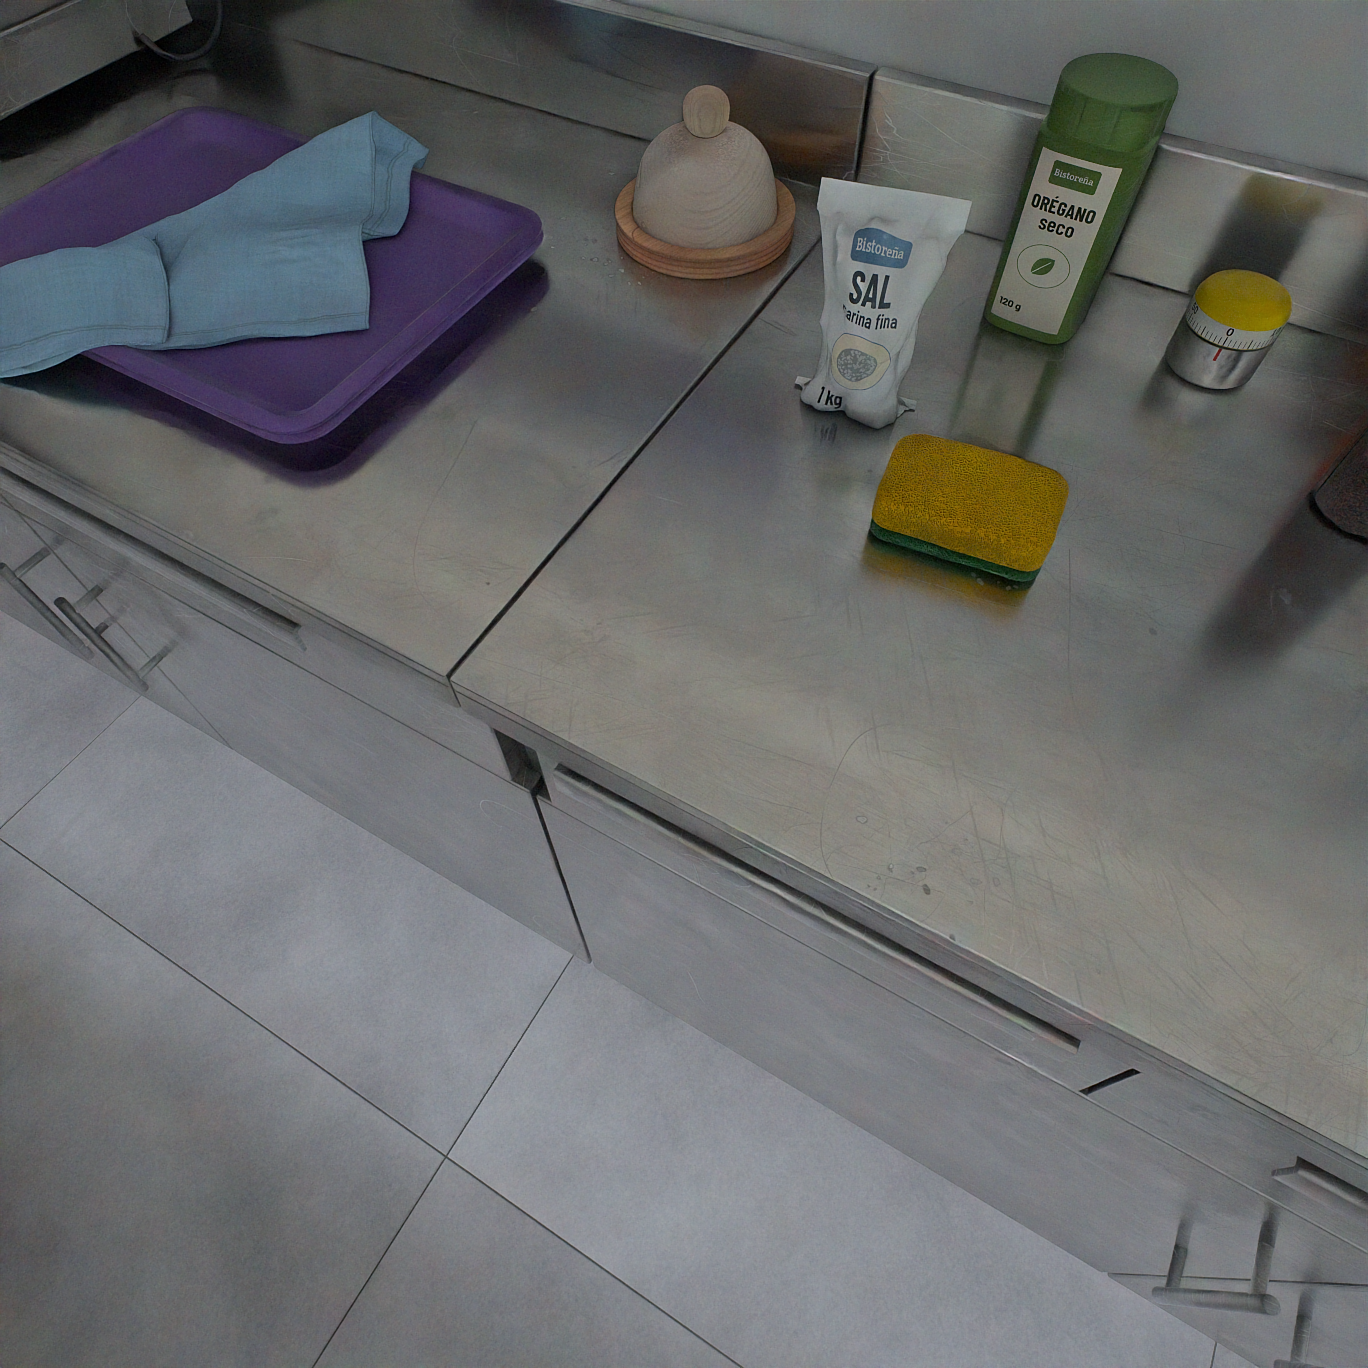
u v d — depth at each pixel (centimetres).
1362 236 61.8
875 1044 73.7
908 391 64.5
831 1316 105.3
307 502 59.1
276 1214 111.6
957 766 47.9
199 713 121.7
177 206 76.8
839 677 51.1
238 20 98.9
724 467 60.5
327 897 134.0
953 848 45.4
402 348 63.5
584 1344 104.2
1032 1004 43.5
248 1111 118.1
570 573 55.5
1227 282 61.0
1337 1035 40.3
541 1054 121.6
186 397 62.0
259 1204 112.3
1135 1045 41.0
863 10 69.5
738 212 70.1
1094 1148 64.9
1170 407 63.3
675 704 50.2
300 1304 106.6
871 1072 81.2
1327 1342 71.4
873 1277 107.4
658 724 49.5
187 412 64.1
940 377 65.3
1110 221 59.2
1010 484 54.3
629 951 95.1
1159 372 65.3
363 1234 110.4
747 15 74.1
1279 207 63.0
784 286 71.6
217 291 68.6
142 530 60.4
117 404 64.7
